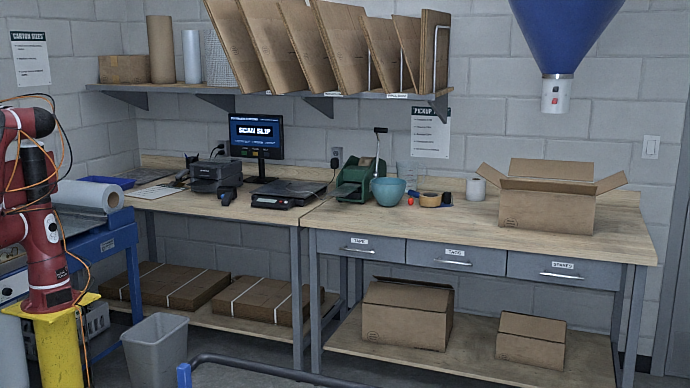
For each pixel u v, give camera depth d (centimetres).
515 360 284.5
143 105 381.1
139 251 405.9
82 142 350.3
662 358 306.8
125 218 296.1
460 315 333.9
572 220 251.9
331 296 359.5
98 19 354.3
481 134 313.9
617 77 284.8
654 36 275.4
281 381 306.0
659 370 308.8
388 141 333.2
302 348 302.3
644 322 306.9
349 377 309.2
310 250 283.8
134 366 281.4
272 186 315.6
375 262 353.9
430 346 295.2
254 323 325.7
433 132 322.5
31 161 207.3
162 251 410.4
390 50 290.4
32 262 214.8
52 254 216.2
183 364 142.9
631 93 284.2
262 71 294.9
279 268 379.3
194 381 306.6
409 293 301.8
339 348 298.7
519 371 277.4
